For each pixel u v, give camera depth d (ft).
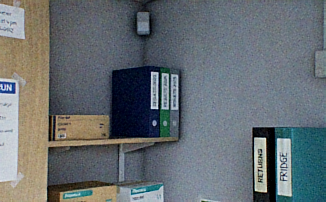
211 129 5.616
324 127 4.544
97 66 5.971
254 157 4.156
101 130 5.086
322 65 4.461
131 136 5.740
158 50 6.385
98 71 5.982
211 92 5.634
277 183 3.971
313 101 4.636
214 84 5.602
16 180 3.952
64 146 4.843
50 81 5.437
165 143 6.222
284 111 4.873
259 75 5.119
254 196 4.147
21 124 4.002
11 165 3.923
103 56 6.052
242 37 5.311
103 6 6.076
